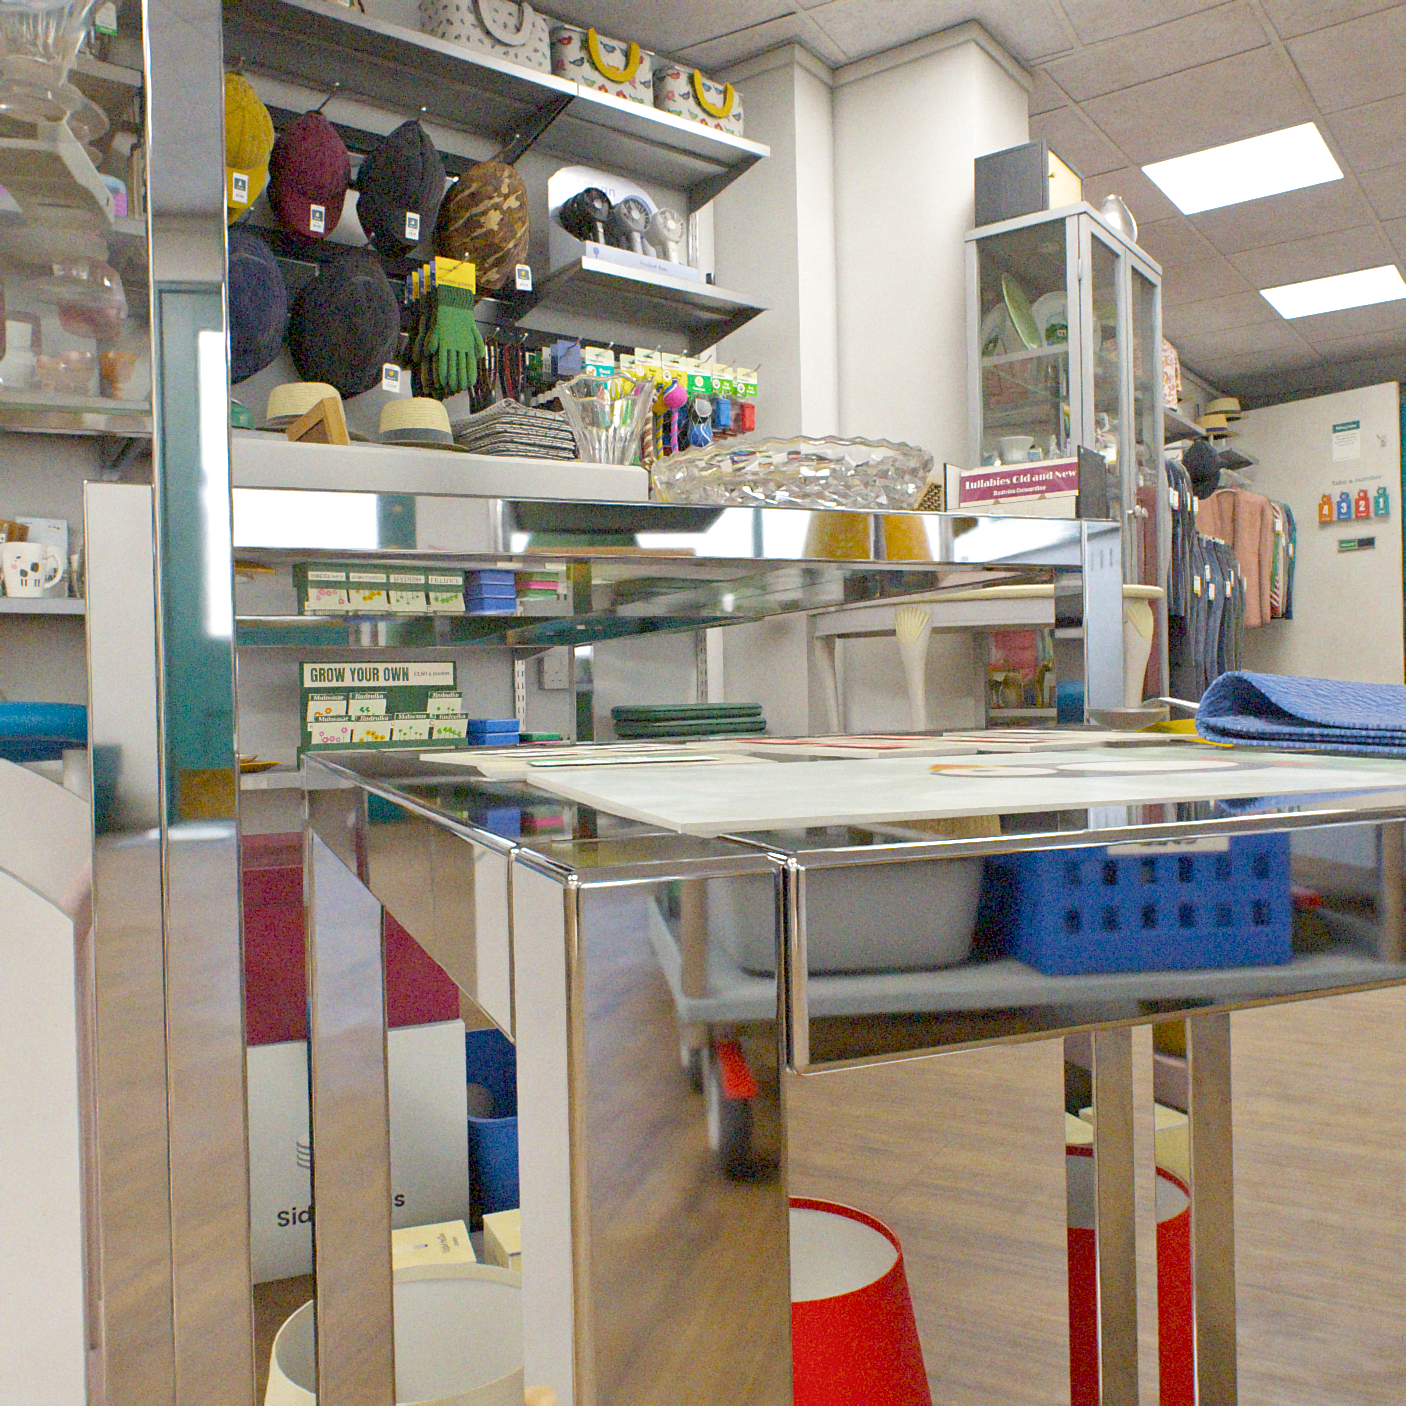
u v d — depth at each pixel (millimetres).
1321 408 7141
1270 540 6778
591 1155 127
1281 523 6877
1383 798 184
